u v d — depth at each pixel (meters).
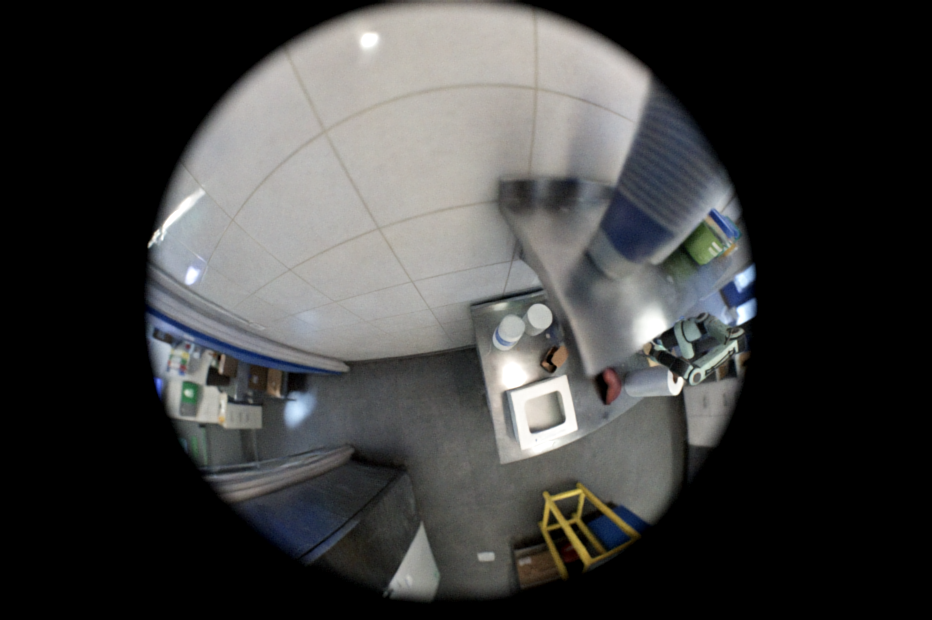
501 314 0.671
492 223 0.317
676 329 0.288
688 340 0.225
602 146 0.141
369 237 0.298
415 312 0.646
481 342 0.631
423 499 0.819
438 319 0.749
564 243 0.187
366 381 1.471
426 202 0.256
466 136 0.162
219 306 0.301
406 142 0.159
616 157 0.150
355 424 1.253
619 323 0.125
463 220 0.303
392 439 1.162
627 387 0.388
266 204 0.154
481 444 1.060
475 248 0.380
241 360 0.798
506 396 0.518
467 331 1.003
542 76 0.069
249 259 0.224
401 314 0.643
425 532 0.585
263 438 1.073
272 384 1.329
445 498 0.815
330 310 0.525
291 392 1.473
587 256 0.172
